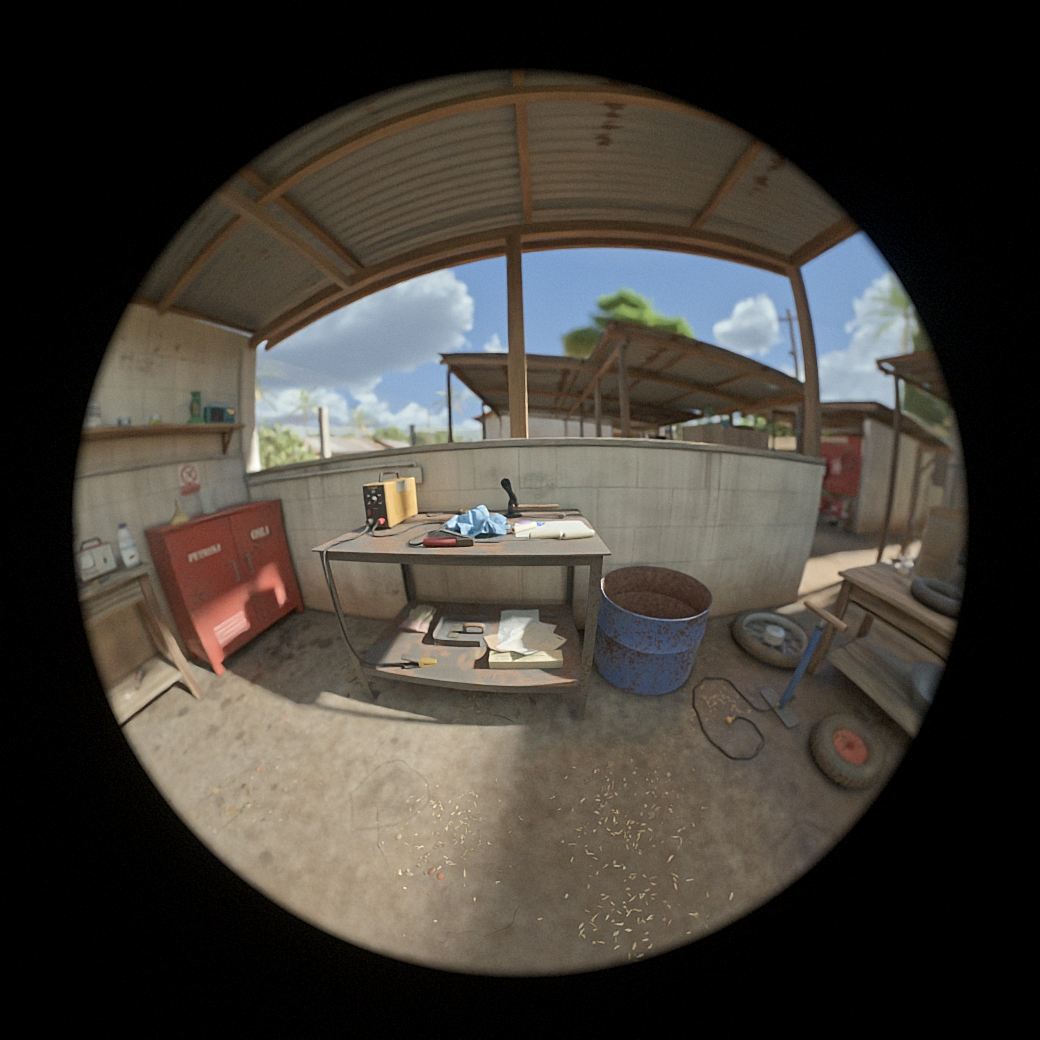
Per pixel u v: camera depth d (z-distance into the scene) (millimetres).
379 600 1722
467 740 904
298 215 622
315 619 1676
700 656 1263
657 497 1429
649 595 1516
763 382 2587
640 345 2658
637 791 636
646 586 1512
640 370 3536
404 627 1305
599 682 1204
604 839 490
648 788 636
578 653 1146
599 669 1259
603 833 510
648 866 373
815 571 1951
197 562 891
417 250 1172
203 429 1059
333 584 914
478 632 1324
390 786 659
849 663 684
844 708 589
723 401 3974
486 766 789
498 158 670
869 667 594
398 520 1198
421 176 704
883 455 2403
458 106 304
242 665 1053
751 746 662
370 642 1502
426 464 1471
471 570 1610
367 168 548
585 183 856
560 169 754
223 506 1360
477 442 1410
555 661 1055
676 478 1394
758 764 576
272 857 259
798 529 1391
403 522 1266
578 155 653
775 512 1382
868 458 2497
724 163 478
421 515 1417
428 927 221
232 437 1391
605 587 1423
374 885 306
